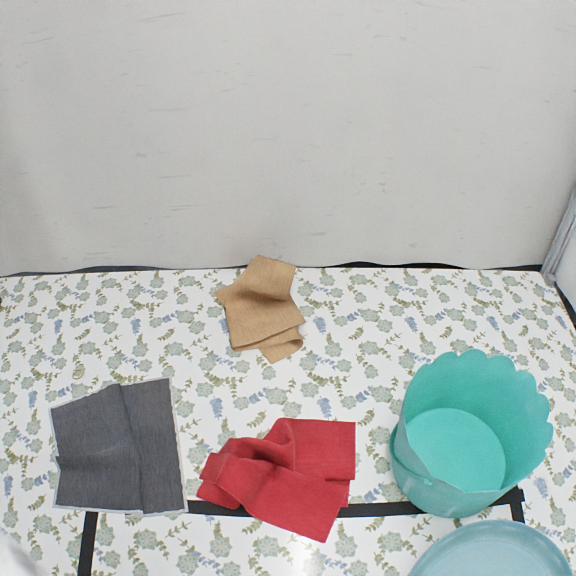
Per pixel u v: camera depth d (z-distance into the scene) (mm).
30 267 817
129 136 619
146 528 506
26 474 547
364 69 541
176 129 608
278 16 489
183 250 780
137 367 671
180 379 656
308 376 655
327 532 502
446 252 789
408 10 471
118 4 461
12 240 765
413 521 505
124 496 531
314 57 526
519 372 508
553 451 549
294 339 697
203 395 637
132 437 583
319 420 604
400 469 511
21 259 802
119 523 509
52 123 596
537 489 514
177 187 683
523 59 495
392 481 543
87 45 507
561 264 747
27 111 570
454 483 530
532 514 491
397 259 798
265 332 690
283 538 500
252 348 686
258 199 715
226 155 645
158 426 603
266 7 480
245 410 620
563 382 625
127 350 692
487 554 459
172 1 462
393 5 470
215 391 641
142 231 758
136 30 491
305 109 587
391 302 747
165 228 745
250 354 683
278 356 676
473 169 654
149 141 622
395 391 633
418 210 719
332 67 535
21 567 112
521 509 498
